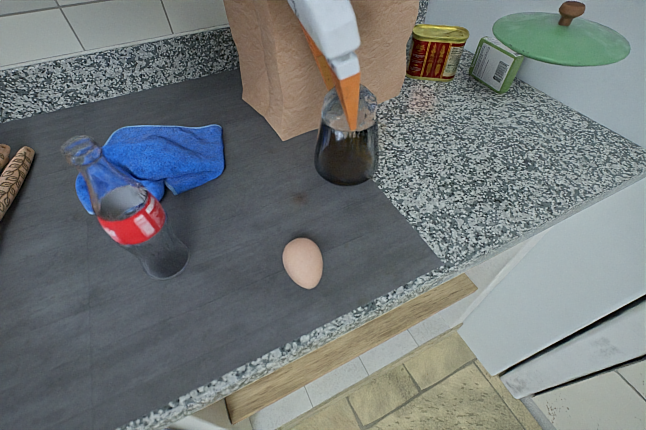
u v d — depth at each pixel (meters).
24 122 0.551
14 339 0.314
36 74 0.525
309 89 0.460
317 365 0.761
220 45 0.620
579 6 0.388
